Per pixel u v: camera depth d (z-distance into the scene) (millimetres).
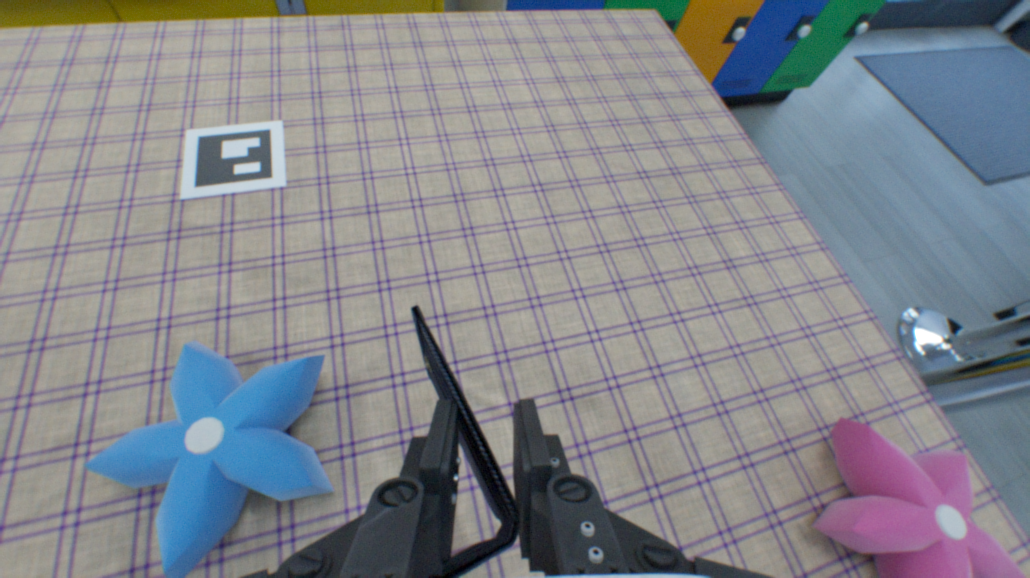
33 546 195
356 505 222
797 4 1323
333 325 268
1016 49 2500
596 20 487
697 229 349
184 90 349
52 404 225
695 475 252
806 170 1644
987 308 1421
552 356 278
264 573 78
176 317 257
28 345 238
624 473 248
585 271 314
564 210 340
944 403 555
